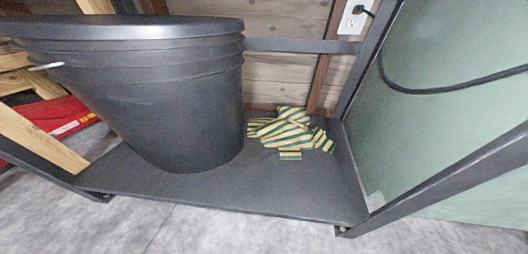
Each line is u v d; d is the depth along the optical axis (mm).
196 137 326
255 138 547
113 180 404
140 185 395
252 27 662
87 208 459
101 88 219
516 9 223
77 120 694
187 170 407
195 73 237
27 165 313
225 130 364
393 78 473
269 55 736
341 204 367
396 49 482
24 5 711
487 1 260
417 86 377
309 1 579
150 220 437
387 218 277
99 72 200
